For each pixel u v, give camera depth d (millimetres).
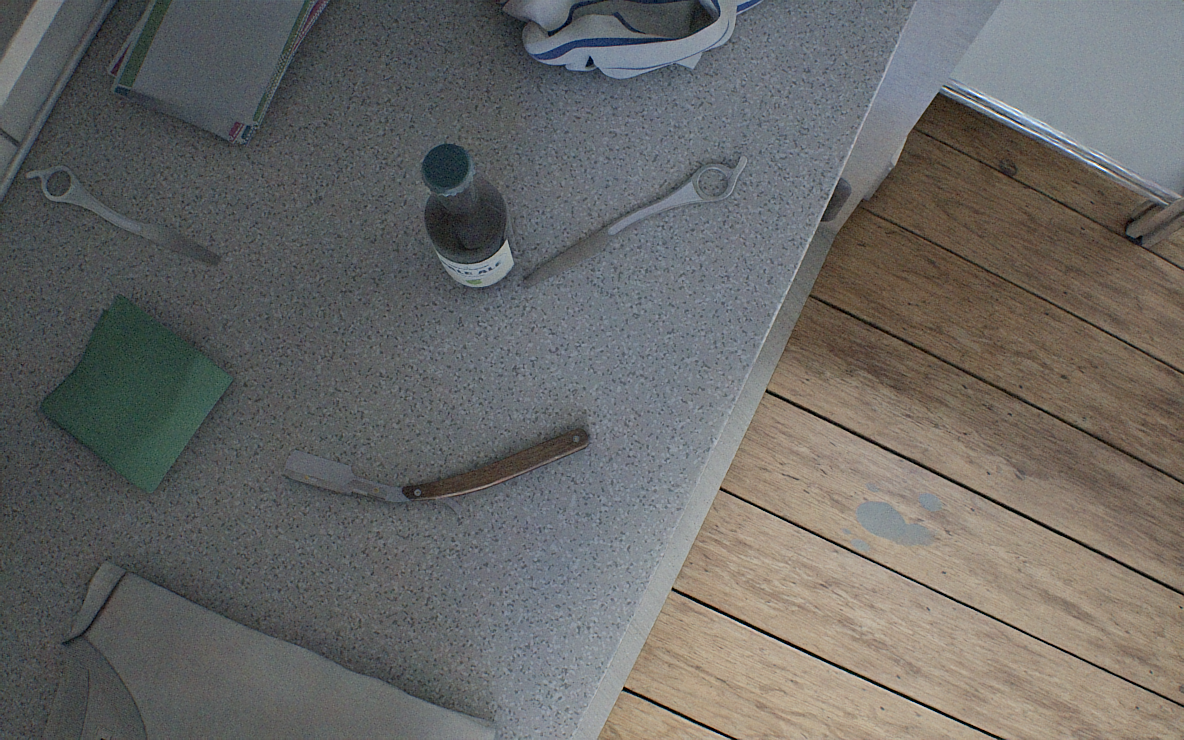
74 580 932
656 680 1796
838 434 1854
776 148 987
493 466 936
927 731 1781
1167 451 1847
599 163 985
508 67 999
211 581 933
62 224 980
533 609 930
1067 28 1710
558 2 939
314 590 932
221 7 975
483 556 937
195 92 964
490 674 922
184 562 935
